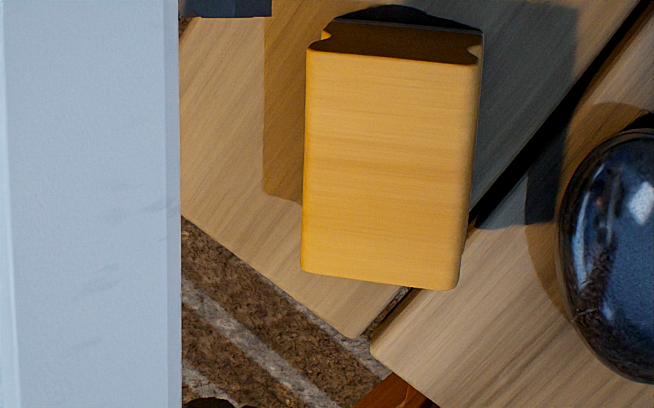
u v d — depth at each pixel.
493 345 0.300
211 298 0.974
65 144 0.119
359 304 0.312
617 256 0.246
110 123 0.126
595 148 0.250
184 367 1.019
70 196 0.121
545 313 0.290
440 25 0.269
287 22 0.285
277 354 0.971
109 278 0.130
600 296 0.253
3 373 0.118
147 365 0.139
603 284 0.251
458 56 0.239
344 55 0.242
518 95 0.268
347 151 0.252
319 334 0.945
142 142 0.132
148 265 0.137
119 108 0.127
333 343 0.944
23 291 0.116
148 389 0.140
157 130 0.135
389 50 0.244
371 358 0.935
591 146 0.265
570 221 0.254
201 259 0.961
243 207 0.314
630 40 0.251
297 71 0.290
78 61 0.120
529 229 0.282
